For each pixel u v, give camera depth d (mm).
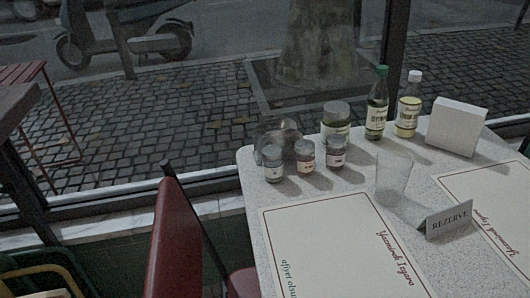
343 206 690
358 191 723
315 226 652
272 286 555
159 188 657
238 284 876
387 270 562
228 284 882
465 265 555
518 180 710
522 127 1255
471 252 575
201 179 1123
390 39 944
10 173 820
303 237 632
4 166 801
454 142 793
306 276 564
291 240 628
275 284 556
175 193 691
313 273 568
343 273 564
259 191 747
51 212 1054
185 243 662
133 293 1244
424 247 594
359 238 621
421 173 758
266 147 745
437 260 569
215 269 1252
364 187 734
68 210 1063
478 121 730
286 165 818
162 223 578
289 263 588
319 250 605
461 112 746
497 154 792
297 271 573
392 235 621
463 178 732
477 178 728
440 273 548
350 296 529
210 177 1128
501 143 827
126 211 1105
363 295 528
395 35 936
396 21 912
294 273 571
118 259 1123
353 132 917
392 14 907
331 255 595
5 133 589
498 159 776
